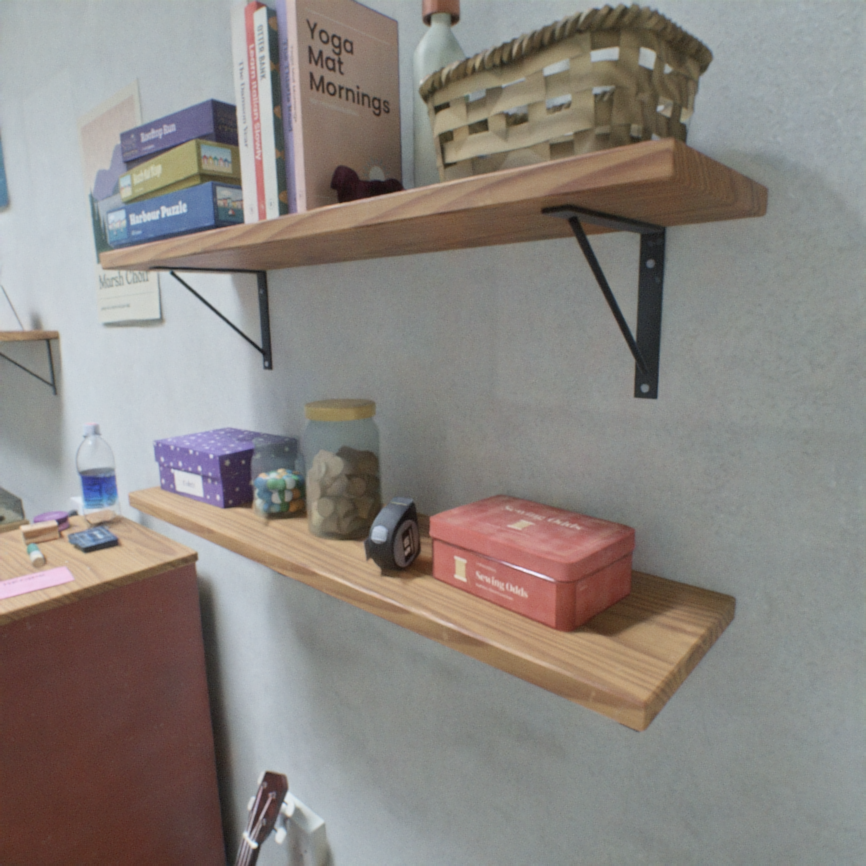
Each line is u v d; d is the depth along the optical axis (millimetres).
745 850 569
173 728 1165
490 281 661
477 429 704
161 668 1134
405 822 909
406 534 597
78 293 1428
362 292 795
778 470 502
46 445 1761
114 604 1056
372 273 777
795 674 517
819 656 503
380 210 480
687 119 506
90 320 1405
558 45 393
